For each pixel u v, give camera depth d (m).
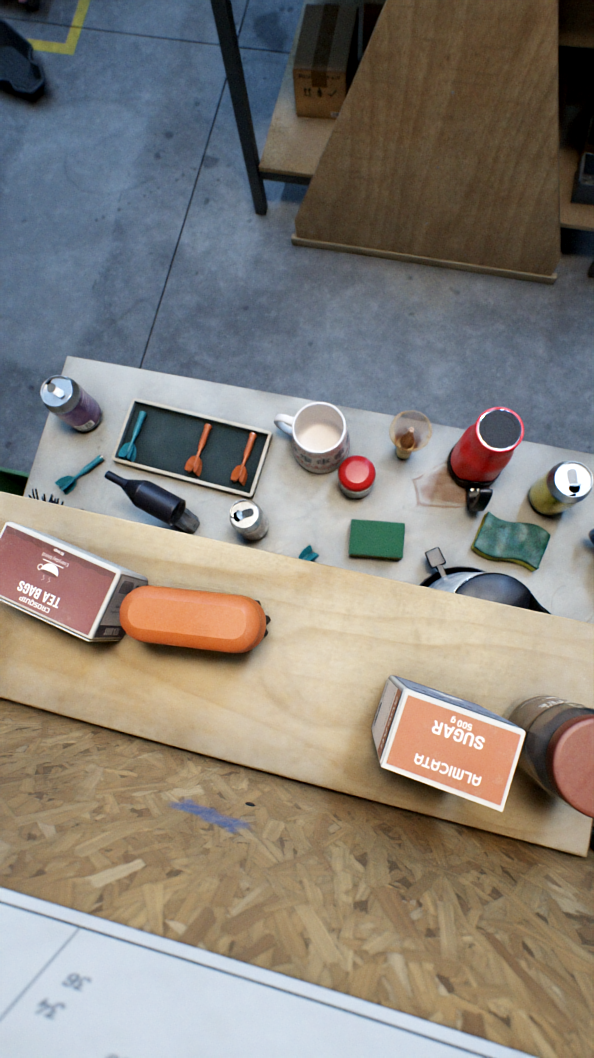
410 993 0.232
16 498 0.569
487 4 1.170
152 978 0.202
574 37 1.271
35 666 0.537
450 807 0.484
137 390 1.037
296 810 0.426
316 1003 0.209
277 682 0.515
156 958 0.213
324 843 0.373
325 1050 0.187
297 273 2.024
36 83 2.217
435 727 0.368
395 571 0.940
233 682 0.519
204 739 0.512
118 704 0.524
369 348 1.950
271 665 0.518
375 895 0.314
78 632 0.467
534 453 0.952
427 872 0.364
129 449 1.000
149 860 0.292
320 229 1.936
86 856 0.281
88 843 0.295
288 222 2.062
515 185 1.576
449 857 0.401
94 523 0.557
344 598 0.523
